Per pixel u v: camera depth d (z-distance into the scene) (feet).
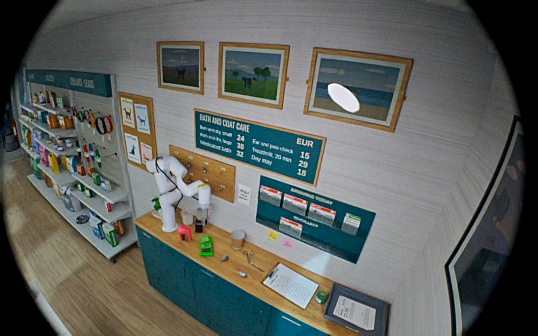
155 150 6.322
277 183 4.699
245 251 5.461
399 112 3.265
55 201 10.039
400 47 2.975
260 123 4.420
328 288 4.691
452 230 2.773
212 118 4.956
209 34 4.364
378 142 3.552
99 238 8.414
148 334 5.926
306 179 4.334
